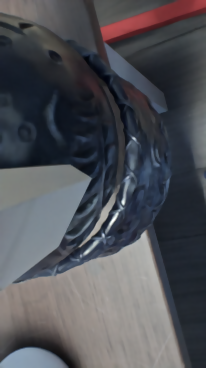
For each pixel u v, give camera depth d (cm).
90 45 24.0
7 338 29.5
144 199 12.7
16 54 7.8
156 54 93.9
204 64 90.1
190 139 93.5
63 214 6.8
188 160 94.3
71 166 7.5
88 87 9.0
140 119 12.0
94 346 26.7
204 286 96.9
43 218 5.8
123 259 25.0
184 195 95.8
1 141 7.2
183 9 77.3
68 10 24.2
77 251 11.4
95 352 26.7
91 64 11.6
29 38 8.4
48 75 8.0
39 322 28.2
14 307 28.8
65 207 6.7
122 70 47.7
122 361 26.0
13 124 7.3
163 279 25.0
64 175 6.7
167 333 24.6
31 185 5.4
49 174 6.3
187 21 90.3
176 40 91.7
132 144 10.8
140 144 10.9
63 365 26.4
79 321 26.9
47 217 6.0
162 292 24.4
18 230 5.1
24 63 7.8
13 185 5.1
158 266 24.5
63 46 9.3
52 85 8.0
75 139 8.2
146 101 14.6
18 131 7.3
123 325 25.7
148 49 94.4
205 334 98.4
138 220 13.4
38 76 7.8
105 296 25.9
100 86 10.1
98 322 26.3
